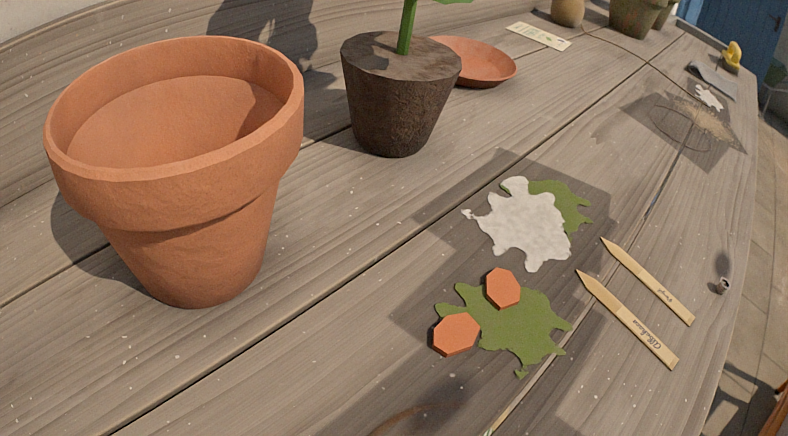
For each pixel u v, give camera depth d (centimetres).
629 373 30.5
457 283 35.9
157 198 20.2
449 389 29.1
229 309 31.8
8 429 20.2
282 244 37.2
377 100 41.5
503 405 28.4
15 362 24.2
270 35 52.0
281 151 24.5
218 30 46.3
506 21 87.3
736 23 293.7
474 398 28.7
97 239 34.6
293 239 37.7
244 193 23.3
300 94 26.0
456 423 27.2
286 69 28.4
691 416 27.1
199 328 30.2
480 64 66.9
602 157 52.9
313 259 36.4
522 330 33.0
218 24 45.8
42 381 24.0
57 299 29.4
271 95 31.7
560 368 30.8
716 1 299.8
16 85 31.1
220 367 28.3
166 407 25.3
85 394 24.3
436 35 75.1
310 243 37.6
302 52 57.3
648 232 43.3
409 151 46.8
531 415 27.8
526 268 38.0
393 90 40.0
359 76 40.7
